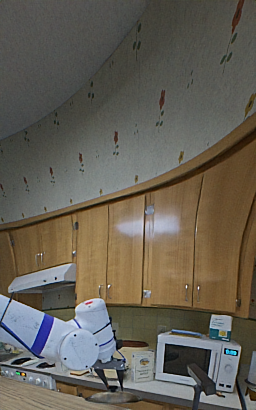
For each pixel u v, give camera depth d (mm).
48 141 1010
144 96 816
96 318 557
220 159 775
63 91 916
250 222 793
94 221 1048
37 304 1810
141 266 1077
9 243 1363
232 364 996
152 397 1057
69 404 982
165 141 815
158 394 1037
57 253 1235
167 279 1056
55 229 1164
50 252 1252
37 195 1133
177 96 780
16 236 1310
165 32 770
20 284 1345
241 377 1377
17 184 1164
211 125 759
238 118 735
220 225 824
